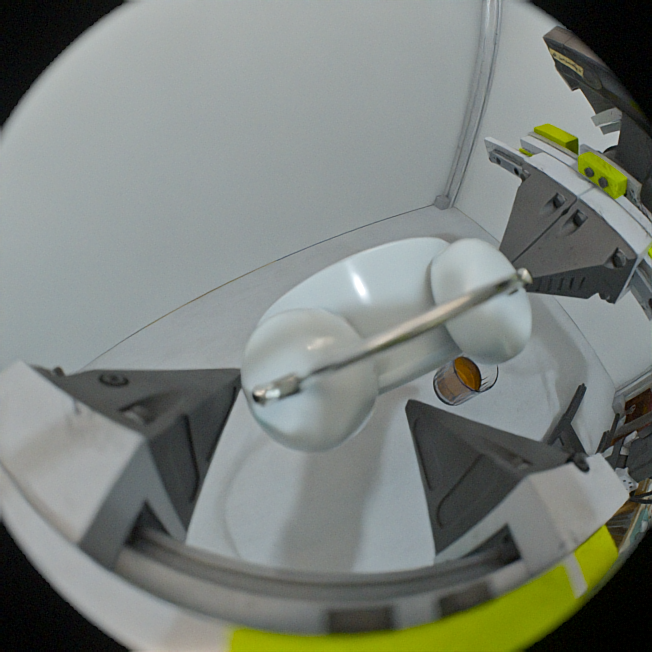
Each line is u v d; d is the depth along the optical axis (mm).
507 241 100
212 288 527
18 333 229
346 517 308
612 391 370
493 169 527
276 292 526
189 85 198
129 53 97
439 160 573
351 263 84
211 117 259
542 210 85
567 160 73
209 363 440
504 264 70
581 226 66
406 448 364
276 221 490
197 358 445
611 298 67
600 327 405
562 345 455
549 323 489
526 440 55
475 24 190
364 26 204
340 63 265
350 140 415
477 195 628
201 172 324
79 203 218
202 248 437
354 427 64
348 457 360
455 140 531
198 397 52
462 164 576
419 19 194
